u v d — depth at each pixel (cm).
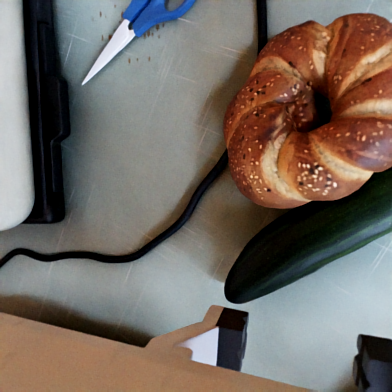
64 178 31.8
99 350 8.0
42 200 29.0
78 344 8.2
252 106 18.5
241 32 23.1
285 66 18.2
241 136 18.2
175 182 26.3
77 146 30.8
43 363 7.5
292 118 18.7
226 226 24.6
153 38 26.3
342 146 15.5
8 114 25.4
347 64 16.0
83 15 29.4
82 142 30.5
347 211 17.4
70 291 32.5
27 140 27.2
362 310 20.8
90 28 29.2
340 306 21.4
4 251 36.8
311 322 22.3
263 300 23.7
